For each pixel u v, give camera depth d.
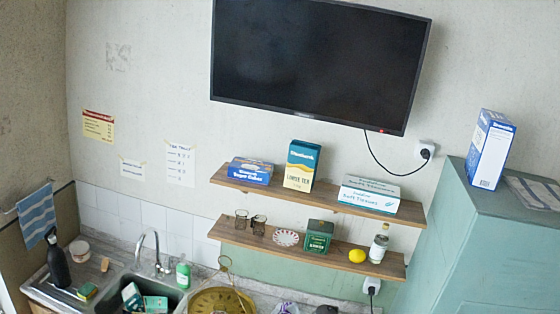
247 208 1.672
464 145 1.347
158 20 1.452
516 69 1.193
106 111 1.670
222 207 1.702
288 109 1.331
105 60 1.576
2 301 1.494
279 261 1.739
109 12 1.487
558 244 0.907
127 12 1.469
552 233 0.901
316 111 1.307
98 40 1.548
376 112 1.252
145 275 1.794
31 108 1.470
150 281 1.778
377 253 1.454
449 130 1.342
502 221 0.930
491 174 1.072
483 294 1.025
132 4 1.451
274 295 1.801
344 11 1.110
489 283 1.007
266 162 1.519
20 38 1.298
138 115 1.635
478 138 1.133
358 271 1.436
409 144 1.401
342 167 1.499
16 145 1.416
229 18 1.212
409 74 1.156
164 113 1.599
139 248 1.532
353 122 1.293
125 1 1.453
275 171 1.574
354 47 1.160
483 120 1.114
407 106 1.211
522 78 1.198
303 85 1.270
